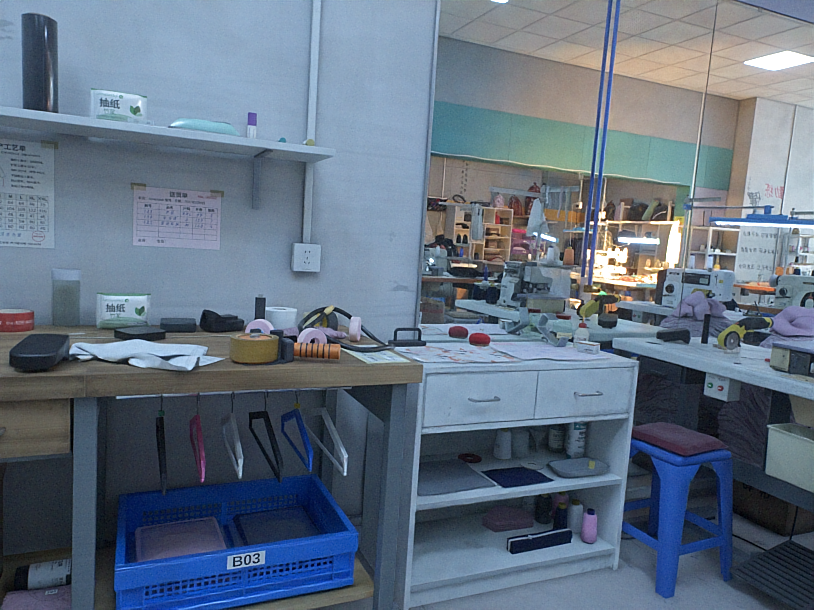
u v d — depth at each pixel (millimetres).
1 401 1153
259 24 1834
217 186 1843
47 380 1159
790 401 1854
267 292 1944
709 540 2066
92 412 1216
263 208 1906
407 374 1466
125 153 1733
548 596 1953
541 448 2363
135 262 1779
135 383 1222
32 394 1152
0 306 1660
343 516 1708
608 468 2115
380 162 2042
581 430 2211
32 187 1654
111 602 1524
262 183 1895
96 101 1617
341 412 2100
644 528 2481
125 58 1704
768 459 1875
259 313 1781
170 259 1816
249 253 1906
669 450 2041
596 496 2223
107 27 1678
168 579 1433
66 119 1465
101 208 1727
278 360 1409
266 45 1849
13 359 1160
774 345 1957
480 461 2176
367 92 1993
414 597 1846
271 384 1334
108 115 1617
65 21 1638
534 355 2039
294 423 2036
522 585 2005
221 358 1392
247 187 1879
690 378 2158
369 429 2091
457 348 2073
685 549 2015
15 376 1139
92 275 1739
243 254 1899
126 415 1822
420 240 2133
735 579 2139
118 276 1766
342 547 1605
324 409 1679
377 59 1993
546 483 2017
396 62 2020
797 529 2516
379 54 1994
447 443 2233
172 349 1388
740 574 2023
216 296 1883
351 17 1942
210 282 1870
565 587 2011
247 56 1831
